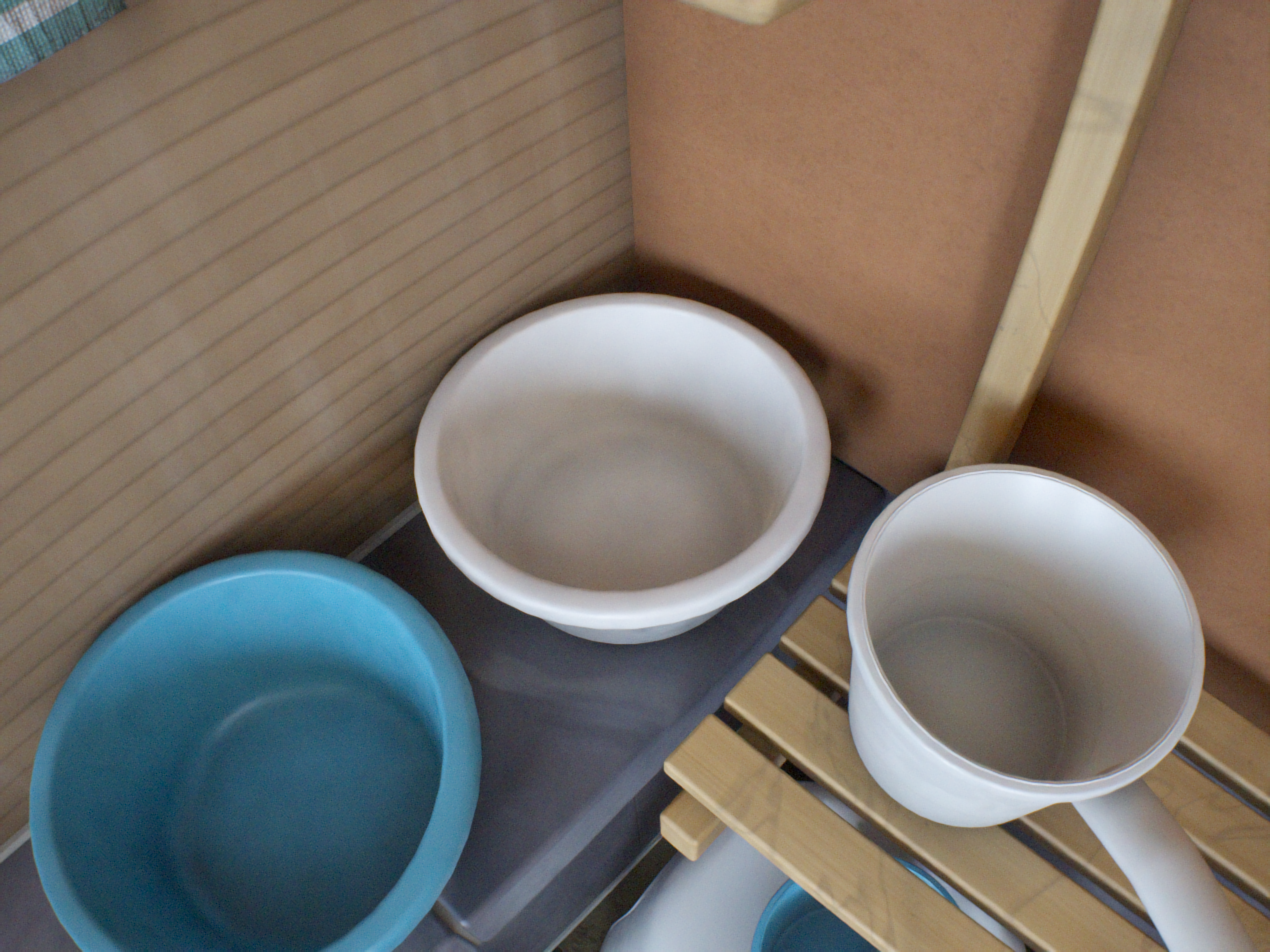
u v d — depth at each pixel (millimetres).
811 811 349
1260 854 317
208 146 303
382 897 383
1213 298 295
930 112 339
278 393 398
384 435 471
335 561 396
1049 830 335
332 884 386
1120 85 243
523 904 426
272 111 315
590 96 443
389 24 331
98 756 363
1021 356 343
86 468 335
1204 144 263
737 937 559
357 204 373
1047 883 322
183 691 410
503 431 500
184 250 320
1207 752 348
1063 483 323
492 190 430
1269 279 273
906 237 391
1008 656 381
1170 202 286
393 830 403
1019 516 342
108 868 337
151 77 270
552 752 431
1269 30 222
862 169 384
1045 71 291
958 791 286
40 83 241
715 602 381
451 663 363
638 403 534
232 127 306
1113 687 326
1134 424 358
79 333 302
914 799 325
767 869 586
